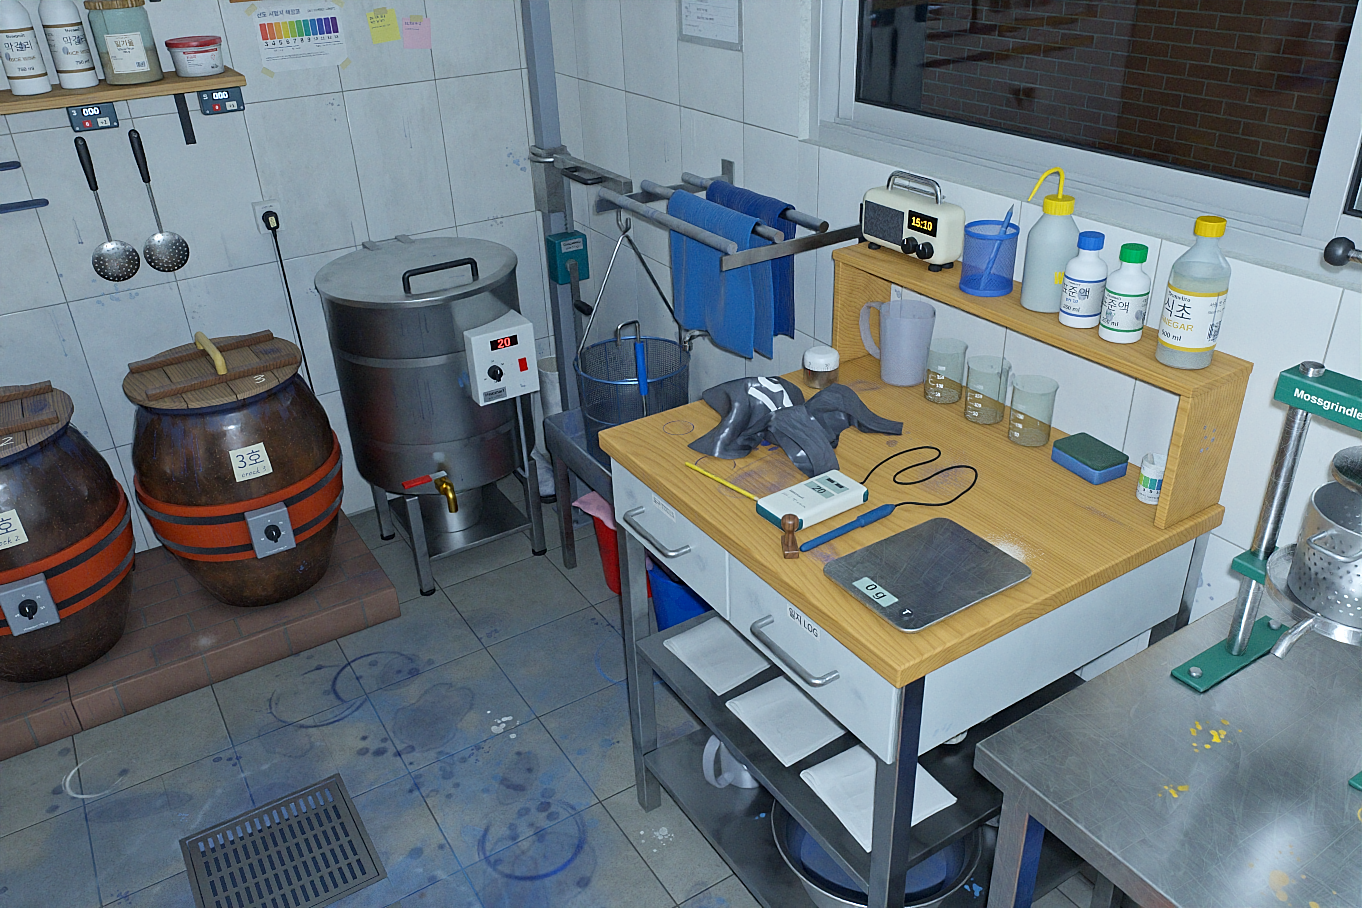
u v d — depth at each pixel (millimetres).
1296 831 1003
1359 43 1216
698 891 1978
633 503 1743
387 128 2820
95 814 2196
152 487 2437
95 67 2418
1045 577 1355
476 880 2018
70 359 2627
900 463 1626
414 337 2484
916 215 1725
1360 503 1097
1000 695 1371
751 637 1522
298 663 2602
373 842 2106
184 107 2540
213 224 2683
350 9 2658
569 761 2283
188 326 2747
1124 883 985
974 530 1456
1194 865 973
